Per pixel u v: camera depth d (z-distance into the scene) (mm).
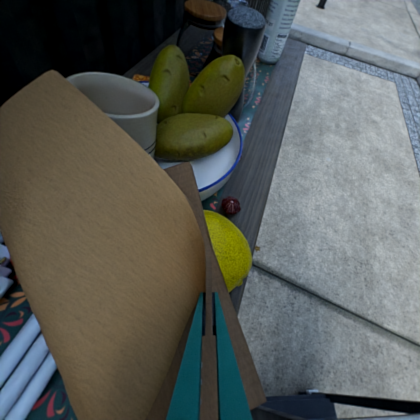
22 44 270
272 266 1333
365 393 1063
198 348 124
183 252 183
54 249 152
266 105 479
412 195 1863
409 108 2676
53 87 181
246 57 308
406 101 2760
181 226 178
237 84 297
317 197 1686
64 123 171
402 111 2614
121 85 260
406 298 1358
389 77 3069
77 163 165
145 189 173
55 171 161
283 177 1742
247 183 353
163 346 159
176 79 318
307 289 1291
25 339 176
